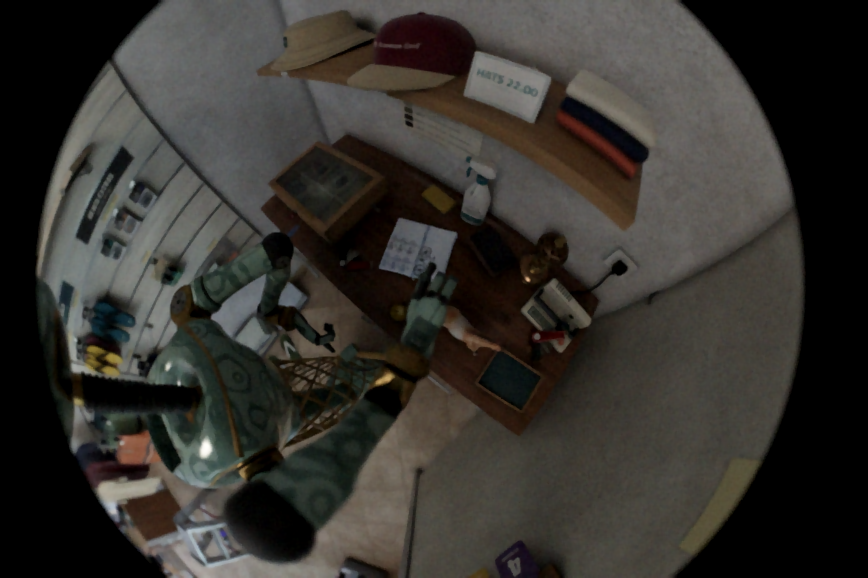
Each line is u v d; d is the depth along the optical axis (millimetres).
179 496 957
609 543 123
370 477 1268
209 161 649
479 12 242
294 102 797
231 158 737
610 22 115
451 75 274
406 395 292
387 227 788
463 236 769
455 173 756
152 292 651
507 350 656
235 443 217
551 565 158
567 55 231
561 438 488
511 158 549
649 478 166
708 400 145
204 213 761
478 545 347
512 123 235
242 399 261
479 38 303
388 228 786
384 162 885
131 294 528
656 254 396
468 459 875
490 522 408
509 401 604
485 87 233
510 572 186
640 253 439
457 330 561
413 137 730
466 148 625
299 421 460
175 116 381
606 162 218
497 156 576
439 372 645
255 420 263
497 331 674
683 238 301
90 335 289
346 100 745
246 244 1098
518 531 310
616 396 405
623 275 526
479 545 345
